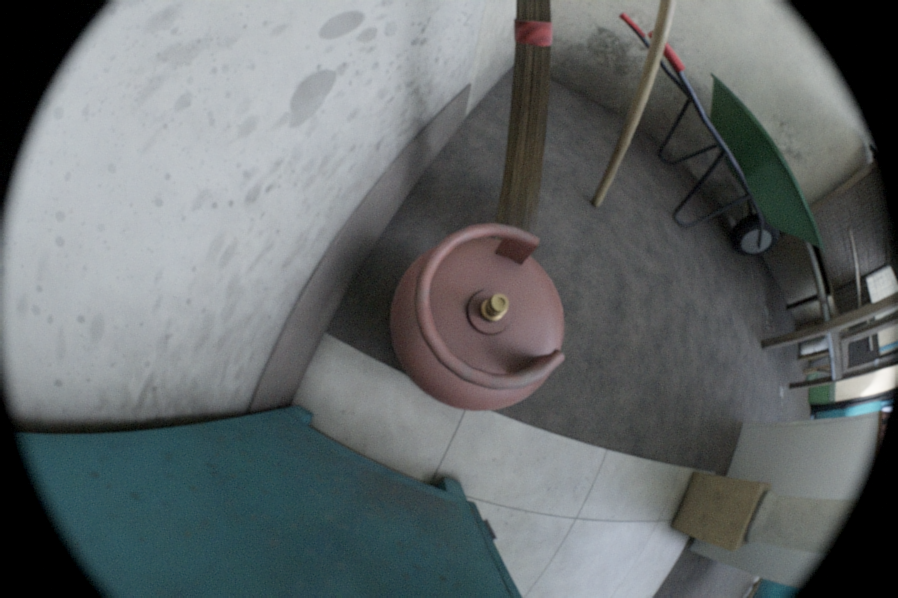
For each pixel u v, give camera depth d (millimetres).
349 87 233
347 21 150
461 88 565
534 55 223
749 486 238
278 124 177
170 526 51
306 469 248
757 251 694
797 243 574
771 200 367
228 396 258
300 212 288
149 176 80
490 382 233
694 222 713
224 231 182
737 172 422
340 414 469
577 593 355
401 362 322
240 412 294
